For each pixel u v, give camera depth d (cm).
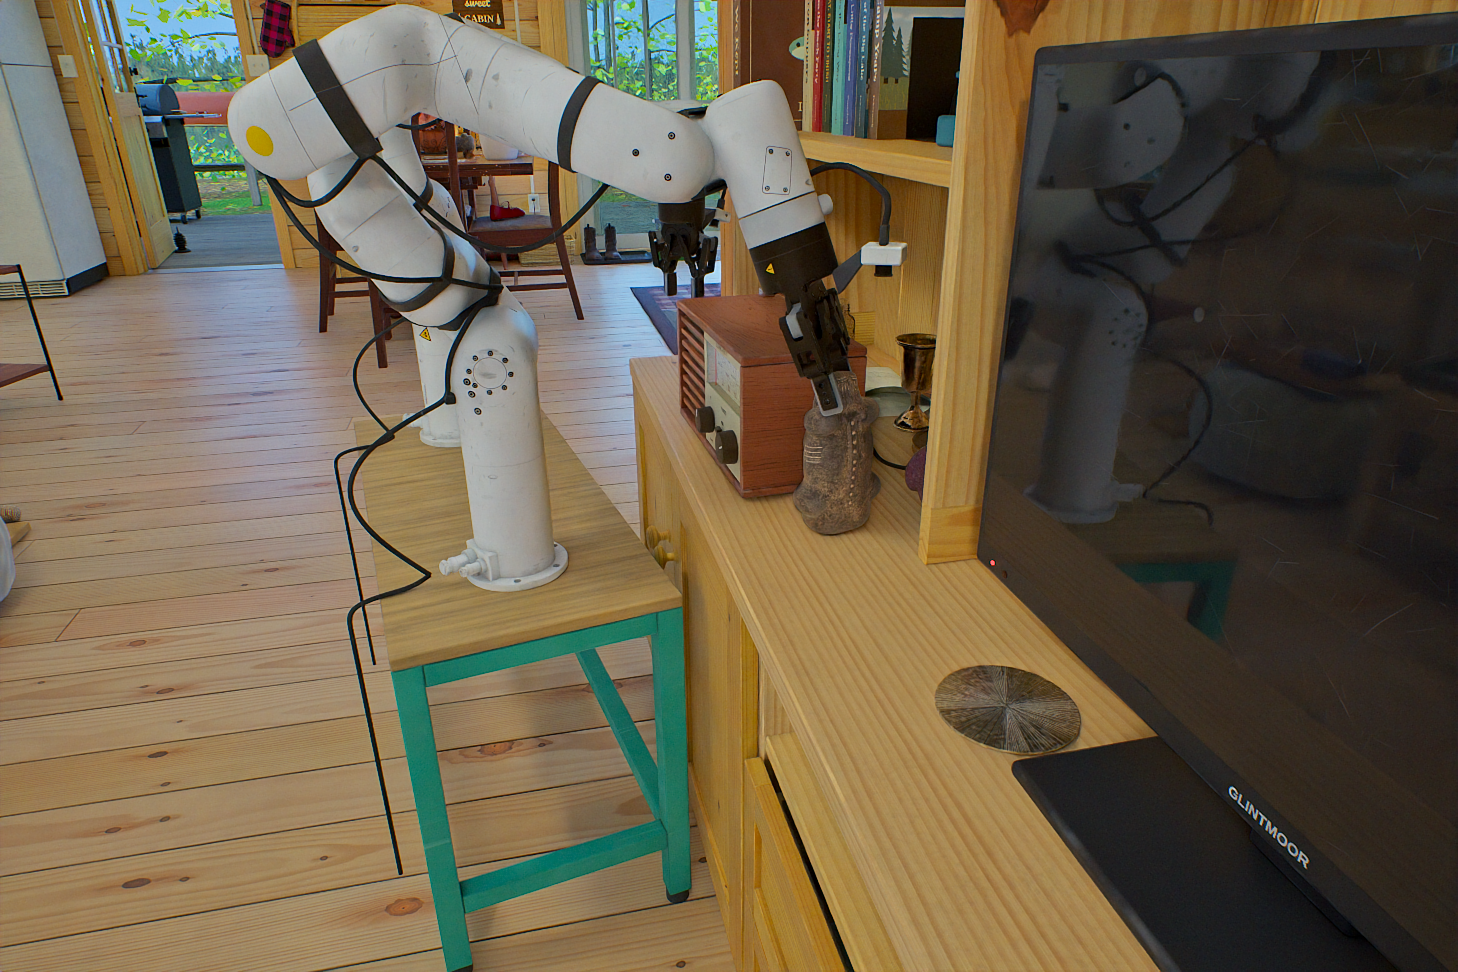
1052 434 62.1
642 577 110.4
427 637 98.6
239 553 222.8
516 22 562.7
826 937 70.8
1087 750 59.3
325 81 74.4
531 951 118.8
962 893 50.8
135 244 569.7
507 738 158.0
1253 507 45.2
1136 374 52.9
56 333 432.0
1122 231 52.9
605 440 292.8
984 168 71.9
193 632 190.1
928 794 58.0
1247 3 71.4
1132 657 55.8
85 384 355.0
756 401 94.6
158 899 127.0
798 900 74.0
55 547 226.6
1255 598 45.6
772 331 102.3
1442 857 37.1
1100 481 57.3
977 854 53.4
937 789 58.4
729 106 77.9
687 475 106.5
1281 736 44.8
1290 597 43.5
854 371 96.3
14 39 477.0
